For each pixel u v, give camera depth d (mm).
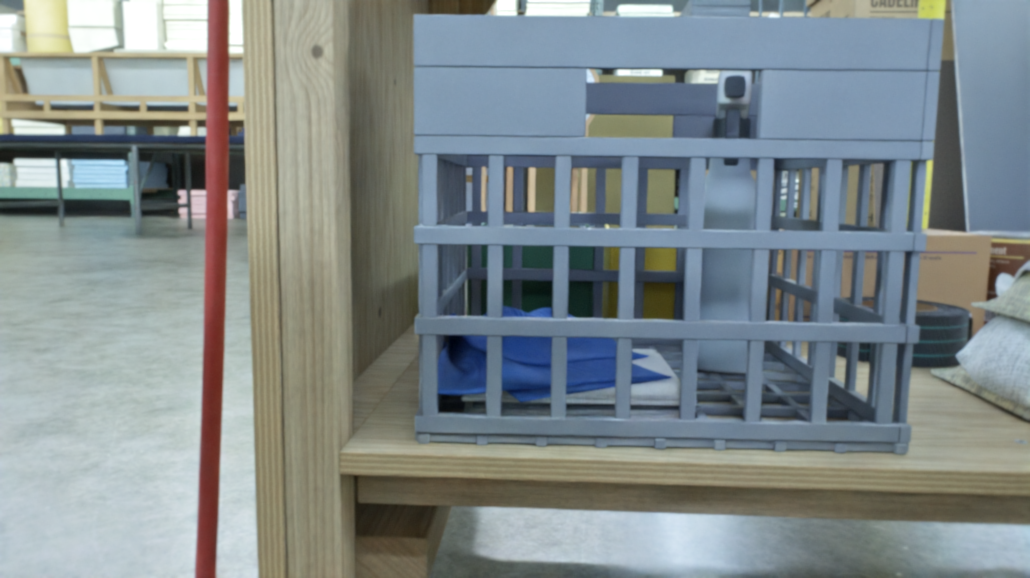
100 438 1240
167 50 5903
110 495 1015
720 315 719
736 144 511
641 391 576
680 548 887
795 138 510
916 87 503
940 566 852
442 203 624
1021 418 624
